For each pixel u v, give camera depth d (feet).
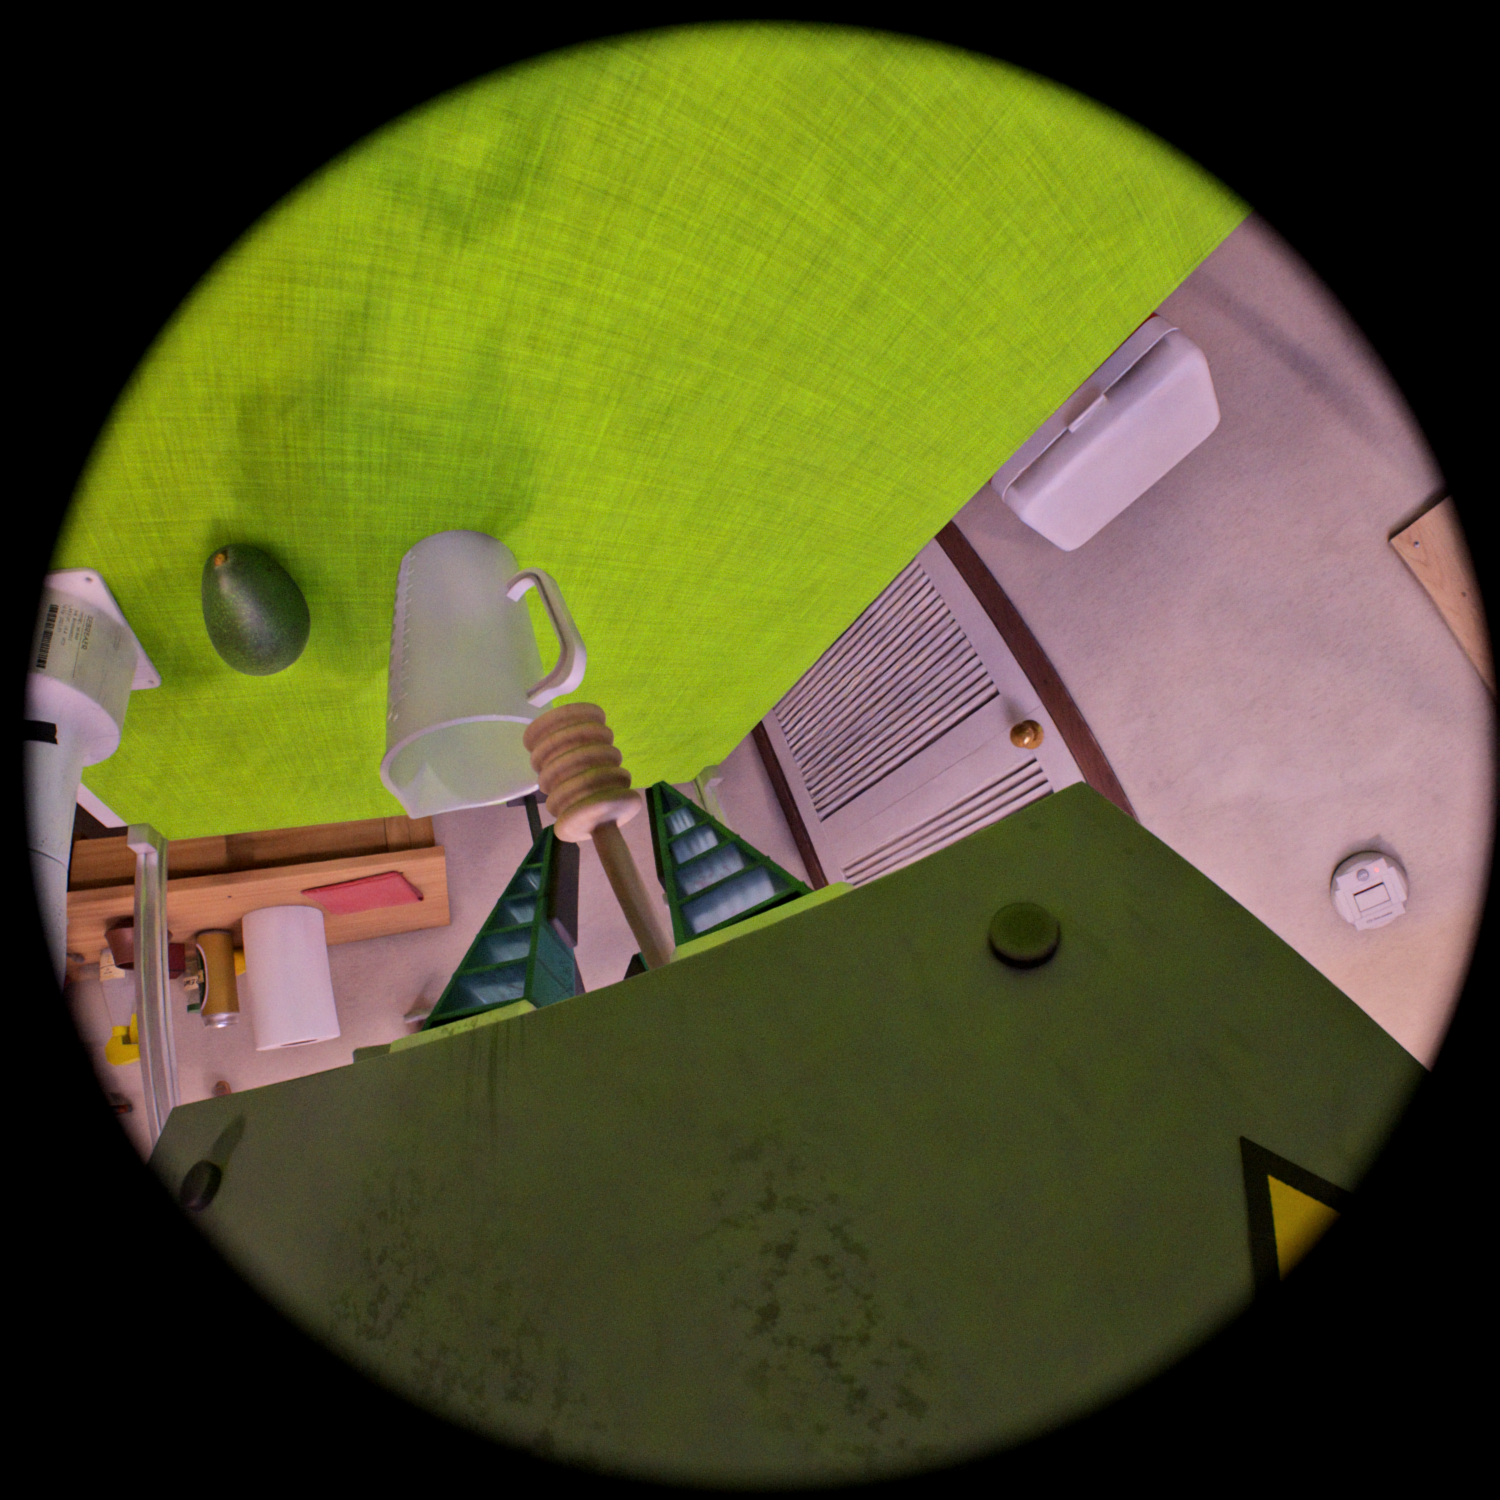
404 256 0.520
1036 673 3.363
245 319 0.469
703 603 1.633
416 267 0.544
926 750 4.241
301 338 0.543
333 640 1.124
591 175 0.523
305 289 0.485
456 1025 0.223
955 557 3.771
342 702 1.329
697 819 0.349
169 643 0.848
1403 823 1.643
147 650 0.823
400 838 2.335
